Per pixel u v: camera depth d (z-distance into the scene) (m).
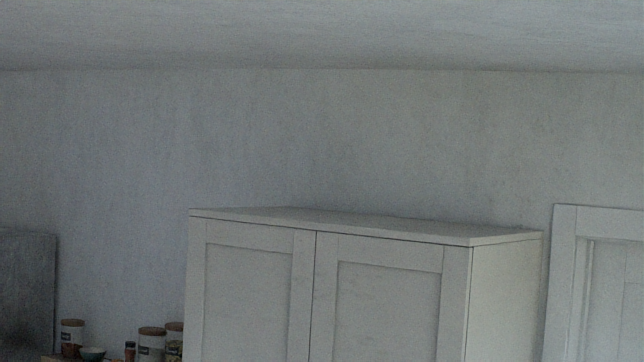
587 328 2.901
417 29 2.104
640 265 2.813
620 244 2.848
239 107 3.497
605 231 2.752
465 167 3.013
